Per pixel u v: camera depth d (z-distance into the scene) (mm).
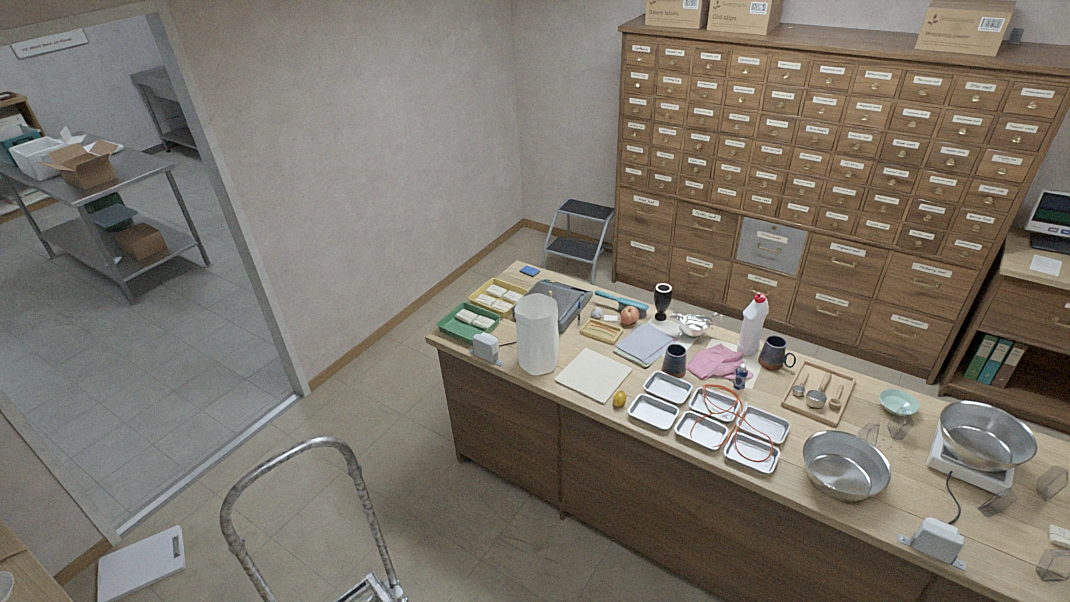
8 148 4321
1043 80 2430
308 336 3449
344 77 3111
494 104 4214
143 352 3980
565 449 2492
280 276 3161
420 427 3327
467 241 4448
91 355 3984
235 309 4312
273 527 2873
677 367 2284
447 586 2596
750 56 3011
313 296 3388
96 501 3048
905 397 2145
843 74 2822
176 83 2510
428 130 3746
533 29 4028
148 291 4559
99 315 4343
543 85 4212
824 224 3240
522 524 2815
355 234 3508
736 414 2115
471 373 2598
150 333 4140
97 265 4466
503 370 2406
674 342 2479
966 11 2501
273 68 2774
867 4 2924
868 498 1860
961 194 2813
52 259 5022
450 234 4253
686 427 2122
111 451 3308
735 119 3217
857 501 1837
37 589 1768
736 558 2226
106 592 2632
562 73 4077
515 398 2506
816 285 3448
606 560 2651
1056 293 2729
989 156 2667
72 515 2637
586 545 2713
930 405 2143
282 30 2753
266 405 3529
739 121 3211
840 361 3562
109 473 3187
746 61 3034
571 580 2588
